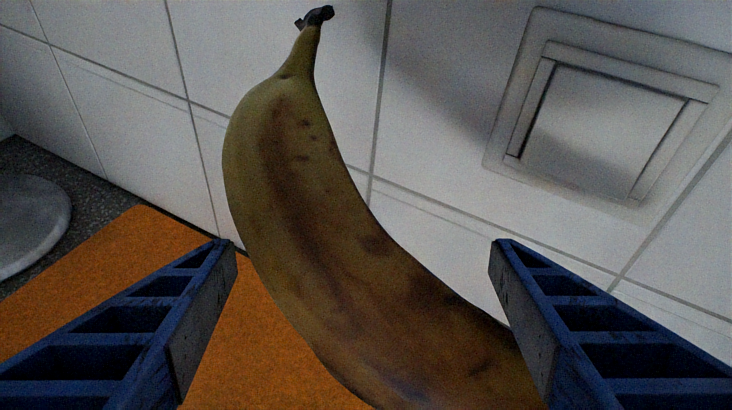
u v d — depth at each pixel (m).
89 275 0.387
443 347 0.104
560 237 0.240
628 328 0.091
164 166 0.397
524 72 0.190
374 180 0.281
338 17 0.224
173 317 0.089
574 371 0.077
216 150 0.344
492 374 0.103
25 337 0.343
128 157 0.419
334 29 0.229
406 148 0.254
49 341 0.082
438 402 0.101
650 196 0.196
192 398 0.320
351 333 0.104
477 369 0.103
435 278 0.115
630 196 0.198
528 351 0.096
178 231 0.430
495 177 0.237
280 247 0.109
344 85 0.248
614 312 0.094
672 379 0.074
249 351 0.349
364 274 0.107
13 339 0.341
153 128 0.368
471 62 0.205
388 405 0.106
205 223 0.424
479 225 0.262
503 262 0.113
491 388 0.102
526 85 0.193
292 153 0.117
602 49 0.171
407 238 0.299
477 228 0.264
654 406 0.072
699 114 0.166
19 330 0.347
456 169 0.246
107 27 0.317
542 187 0.220
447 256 0.291
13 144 0.505
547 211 0.234
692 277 0.217
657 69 0.165
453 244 0.282
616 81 0.172
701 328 0.232
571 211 0.227
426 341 0.103
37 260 0.392
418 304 0.107
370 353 0.103
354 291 0.105
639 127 0.177
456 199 0.259
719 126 0.168
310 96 0.130
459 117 0.225
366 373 0.104
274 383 0.332
